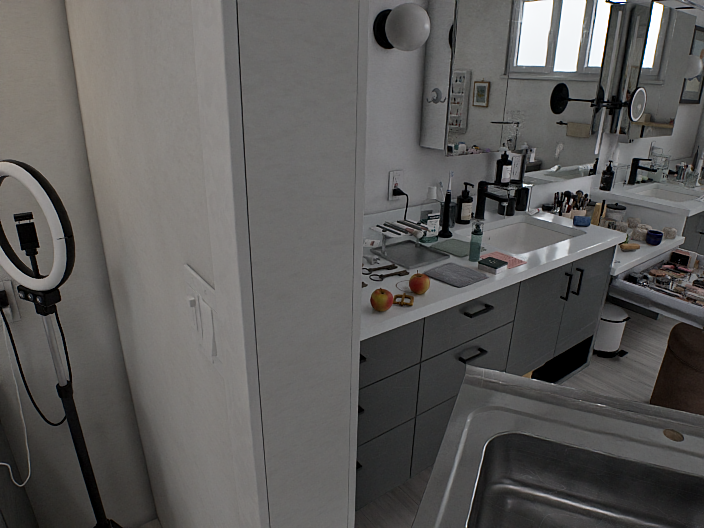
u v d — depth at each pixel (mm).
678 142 3454
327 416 575
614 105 2598
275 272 466
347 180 483
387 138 1771
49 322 1030
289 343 504
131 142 754
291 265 475
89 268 1285
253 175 420
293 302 490
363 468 1390
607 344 2705
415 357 1371
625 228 2469
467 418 884
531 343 1781
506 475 885
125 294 1125
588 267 1878
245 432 527
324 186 469
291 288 483
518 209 2262
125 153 808
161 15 517
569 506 843
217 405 652
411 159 1876
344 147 469
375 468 1427
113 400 1442
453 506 700
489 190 2234
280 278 471
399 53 1683
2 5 994
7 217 1130
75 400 1370
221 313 506
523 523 814
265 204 436
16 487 1198
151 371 1048
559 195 2607
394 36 1512
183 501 1090
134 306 1051
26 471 1341
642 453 801
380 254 1641
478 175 2152
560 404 924
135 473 1566
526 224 2209
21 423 1294
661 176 3046
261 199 432
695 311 1807
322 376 549
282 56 401
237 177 411
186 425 858
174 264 682
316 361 536
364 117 472
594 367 2644
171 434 1014
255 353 481
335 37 425
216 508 808
